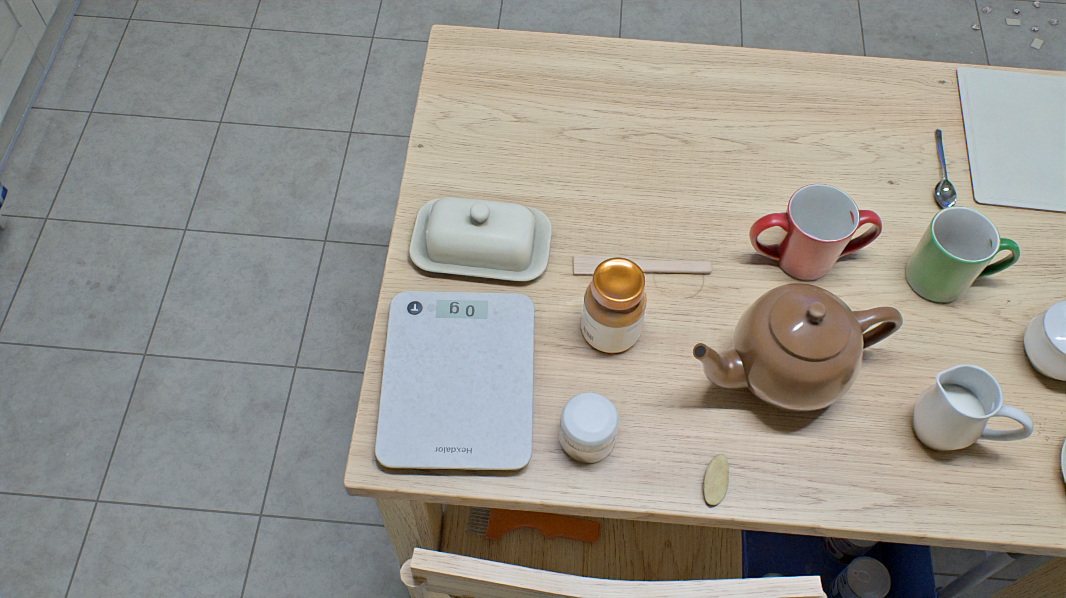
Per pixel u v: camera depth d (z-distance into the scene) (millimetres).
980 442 1097
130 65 2364
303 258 2091
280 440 1878
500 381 1103
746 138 1316
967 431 1030
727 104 1347
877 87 1369
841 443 1093
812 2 2528
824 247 1127
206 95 2320
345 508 1812
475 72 1367
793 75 1377
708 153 1302
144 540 1773
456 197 1190
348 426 1896
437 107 1332
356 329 2006
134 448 1863
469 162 1285
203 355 1967
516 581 879
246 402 1917
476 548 1320
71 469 1839
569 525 1327
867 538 1060
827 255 1145
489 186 1266
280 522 1795
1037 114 1343
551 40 1402
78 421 1889
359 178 2204
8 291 2033
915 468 1079
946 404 1018
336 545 1776
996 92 1362
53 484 1823
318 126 2279
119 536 1776
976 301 1192
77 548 1763
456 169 1279
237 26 2438
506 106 1336
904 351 1154
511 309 1151
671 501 1054
